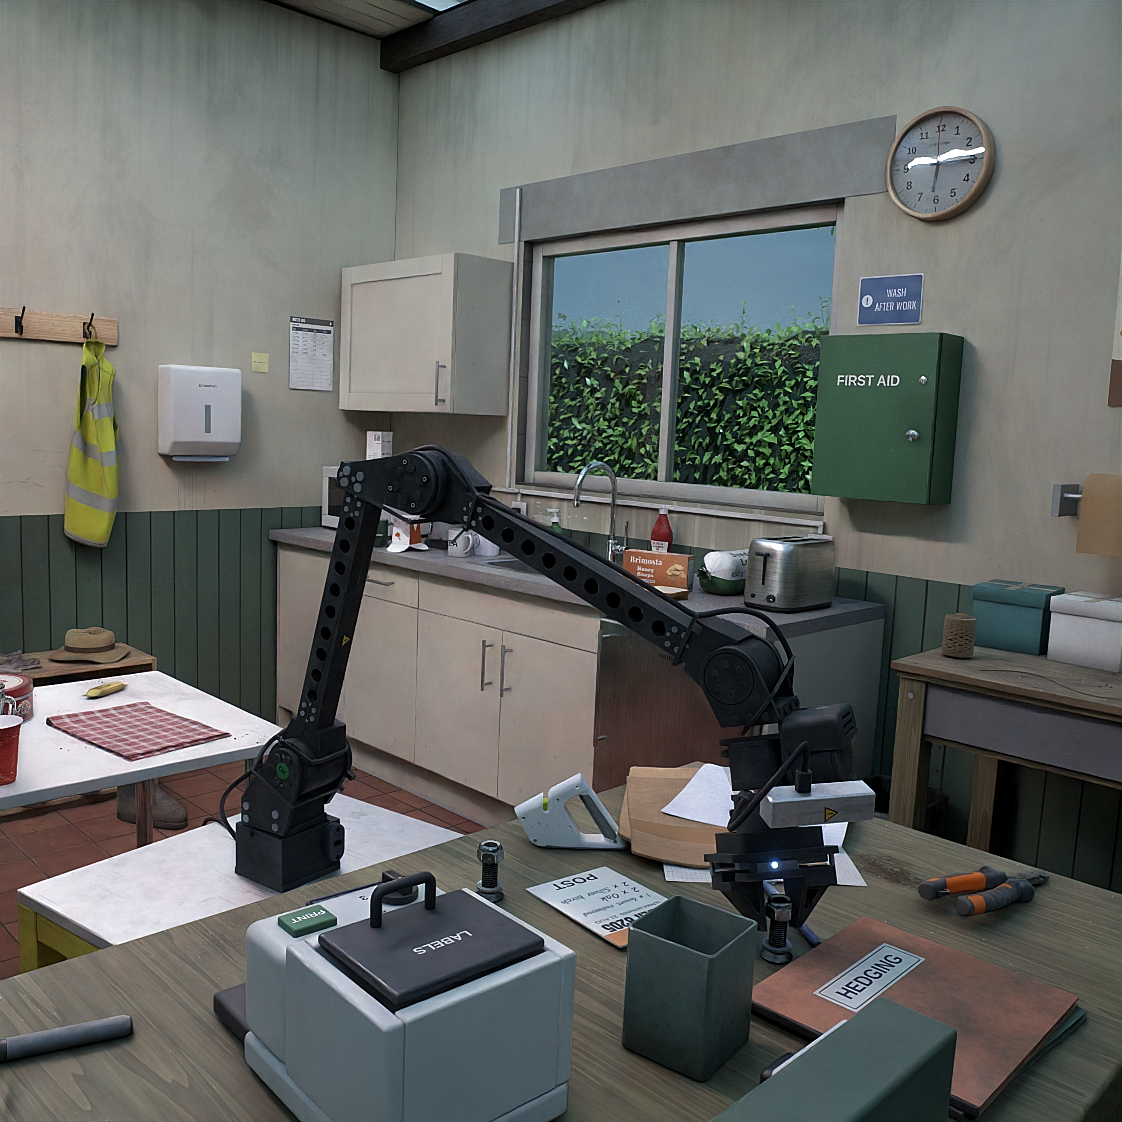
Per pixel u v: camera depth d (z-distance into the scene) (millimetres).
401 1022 599
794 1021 808
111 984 845
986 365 2791
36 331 3594
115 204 3752
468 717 3526
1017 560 2762
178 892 1226
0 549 3614
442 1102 625
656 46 3523
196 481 4101
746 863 919
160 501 4006
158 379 3925
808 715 927
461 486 1095
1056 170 2629
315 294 4377
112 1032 765
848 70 3024
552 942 700
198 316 4027
